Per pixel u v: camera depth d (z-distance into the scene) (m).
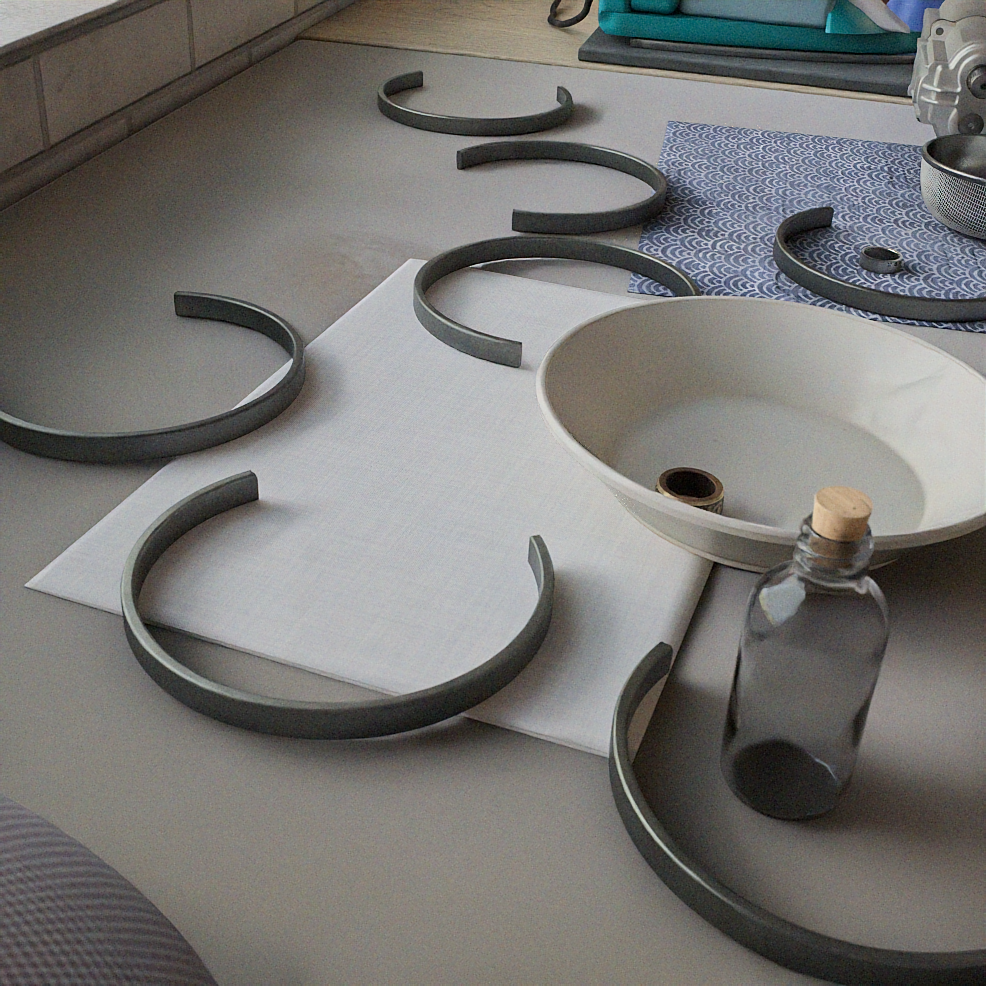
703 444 0.549
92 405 0.569
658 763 0.394
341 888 0.348
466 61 1.118
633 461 0.534
